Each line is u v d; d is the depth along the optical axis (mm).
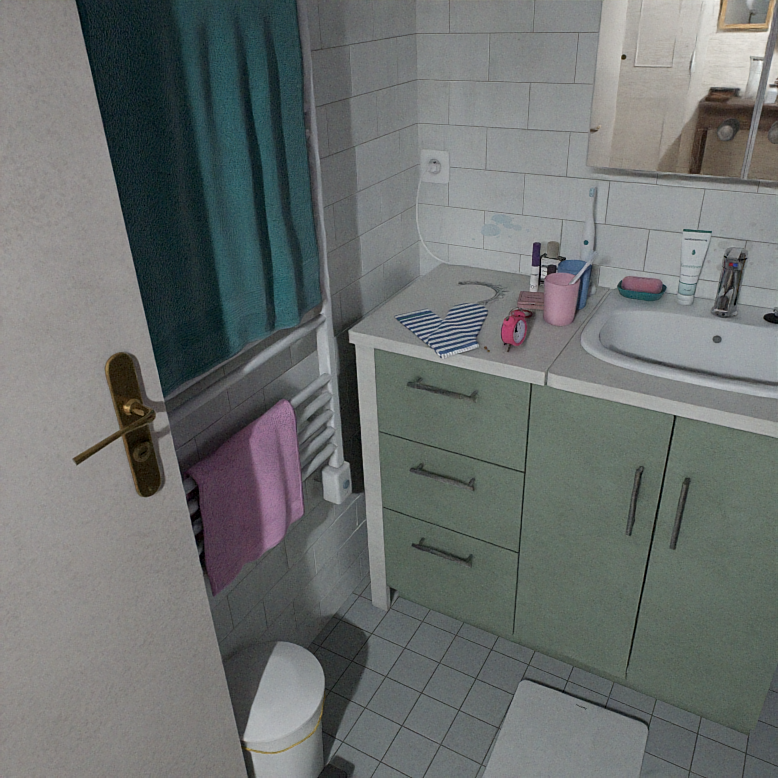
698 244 1527
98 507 923
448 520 1688
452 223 1850
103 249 832
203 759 1252
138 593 1021
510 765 1547
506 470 1533
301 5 1184
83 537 916
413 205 1849
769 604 1359
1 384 774
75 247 802
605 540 1484
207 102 1035
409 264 1902
